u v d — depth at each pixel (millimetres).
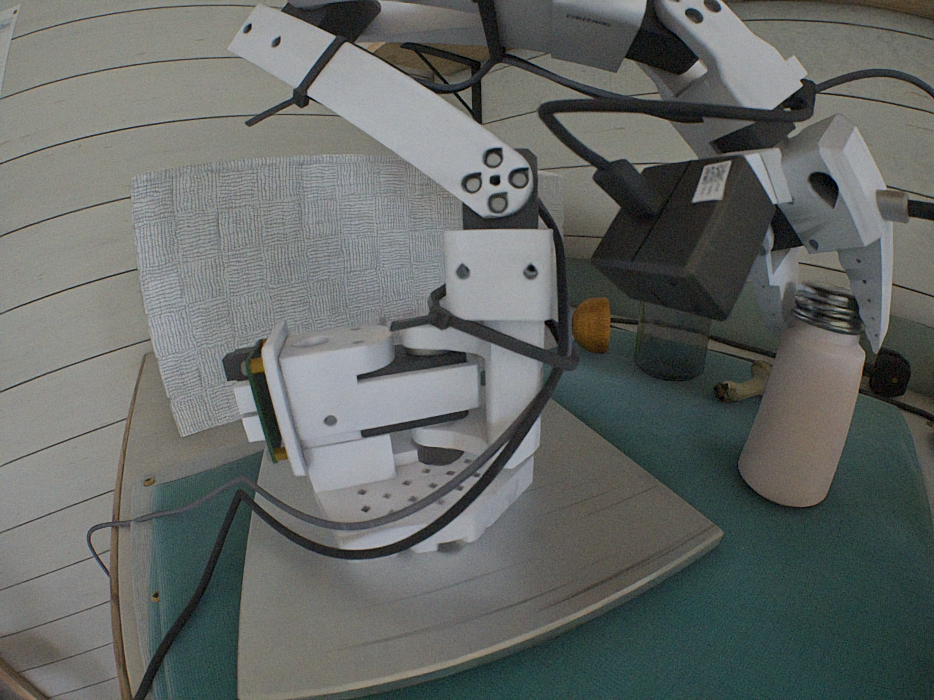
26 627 245
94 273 367
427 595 113
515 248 110
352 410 133
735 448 202
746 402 257
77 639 343
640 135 449
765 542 130
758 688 71
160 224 188
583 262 568
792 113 62
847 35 186
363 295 317
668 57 100
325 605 106
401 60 554
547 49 119
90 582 391
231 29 376
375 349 131
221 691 73
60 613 324
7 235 227
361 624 100
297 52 92
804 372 131
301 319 285
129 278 414
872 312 101
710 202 79
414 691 87
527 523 146
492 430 140
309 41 90
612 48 101
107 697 365
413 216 327
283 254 259
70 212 309
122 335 425
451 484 117
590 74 460
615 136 475
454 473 158
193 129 413
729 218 77
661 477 185
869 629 71
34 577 291
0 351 254
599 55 110
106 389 417
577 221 571
